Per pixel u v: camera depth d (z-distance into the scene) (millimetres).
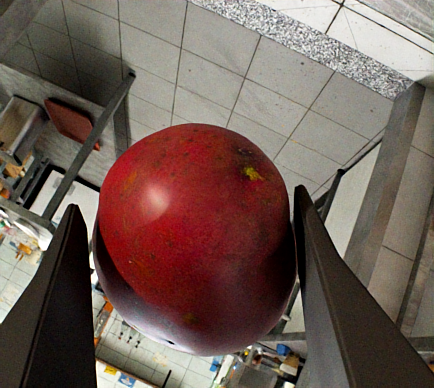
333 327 104
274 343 1940
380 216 1324
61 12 2011
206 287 123
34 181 4180
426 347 962
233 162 123
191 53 1913
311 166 2352
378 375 94
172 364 4622
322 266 116
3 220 2495
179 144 125
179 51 1934
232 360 3664
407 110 1455
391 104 1664
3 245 4681
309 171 2409
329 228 2002
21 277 4619
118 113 2758
